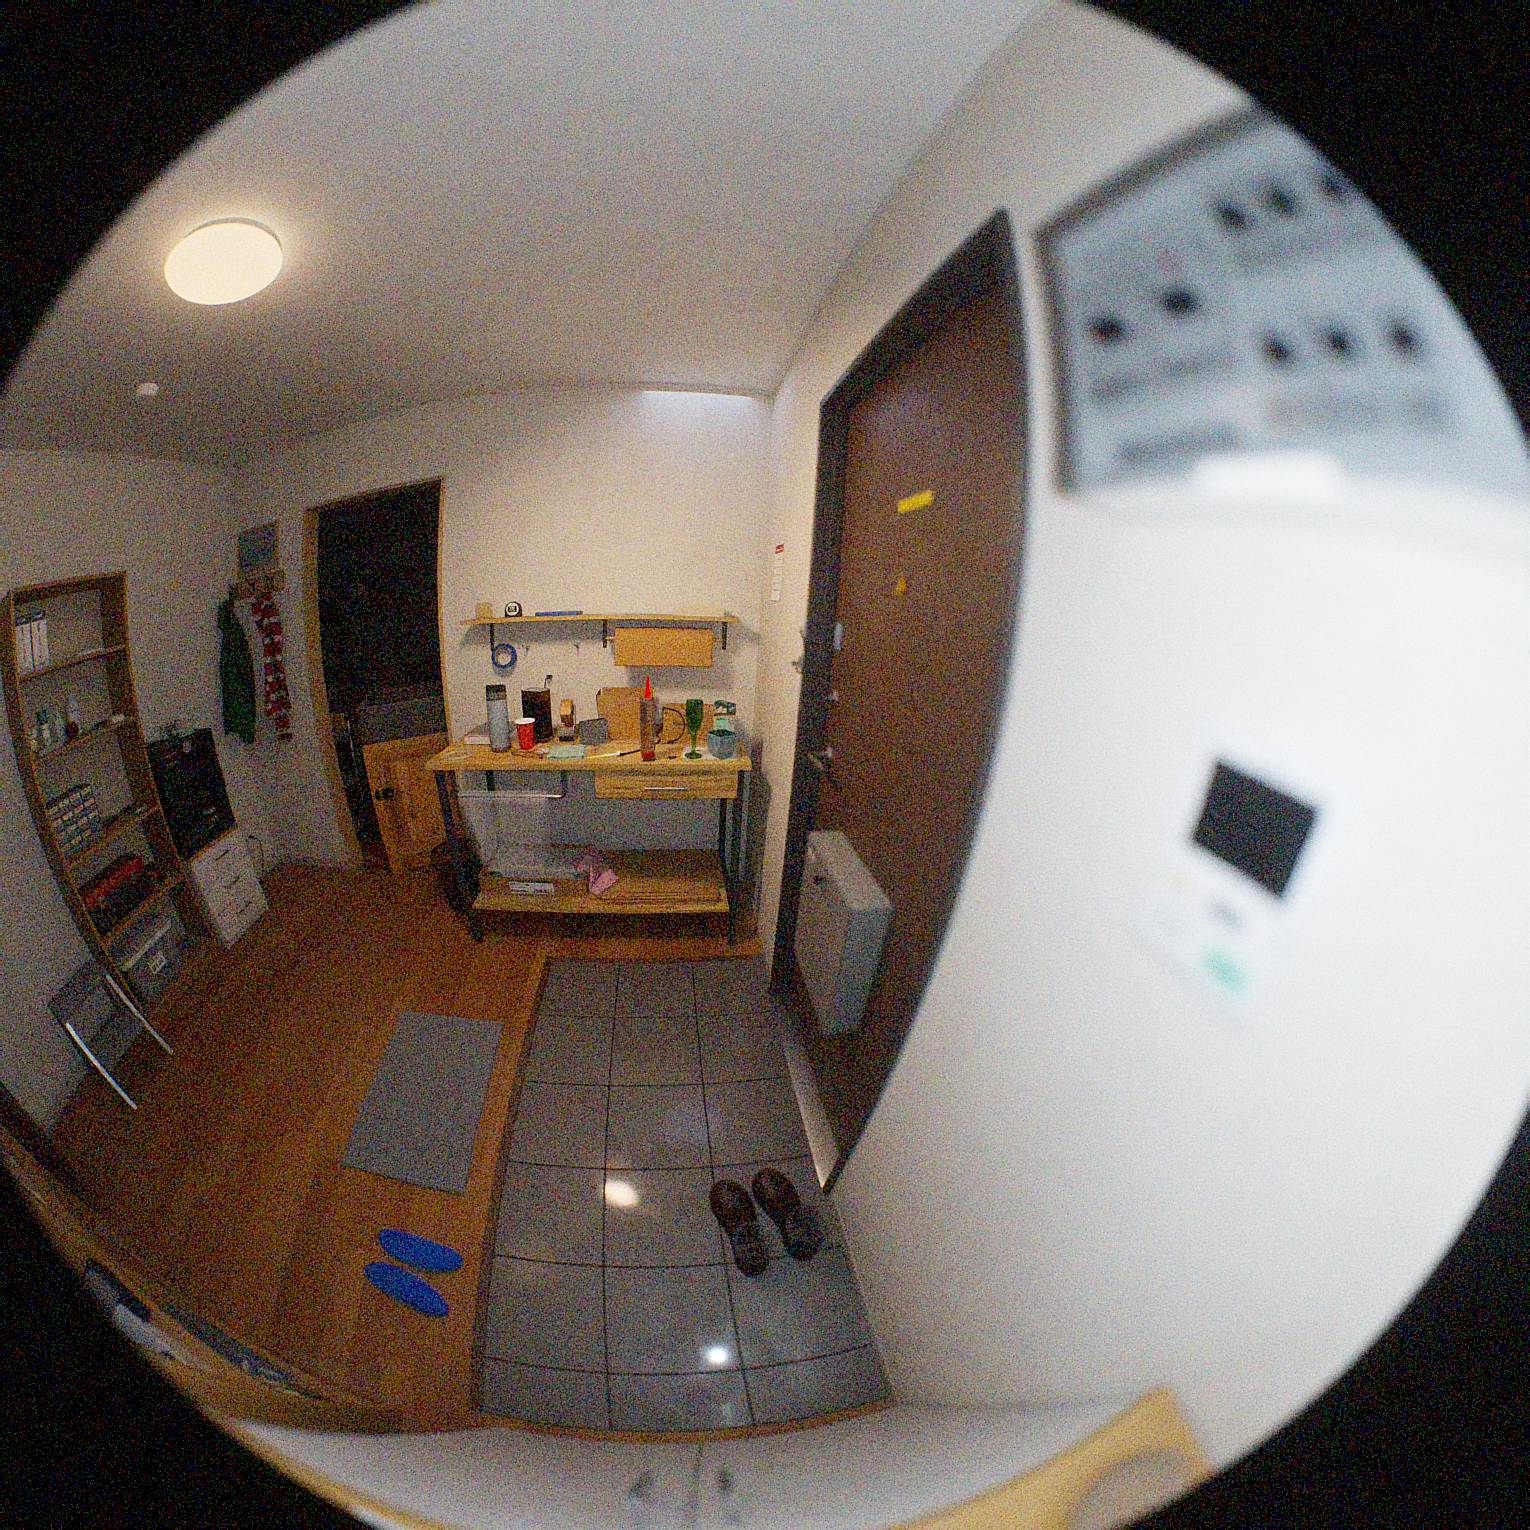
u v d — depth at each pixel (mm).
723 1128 1133
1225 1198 120
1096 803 344
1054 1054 353
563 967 1717
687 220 571
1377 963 83
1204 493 159
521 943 1811
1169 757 266
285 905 1643
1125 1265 166
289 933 1481
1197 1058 199
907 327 571
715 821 2301
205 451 813
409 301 642
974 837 528
